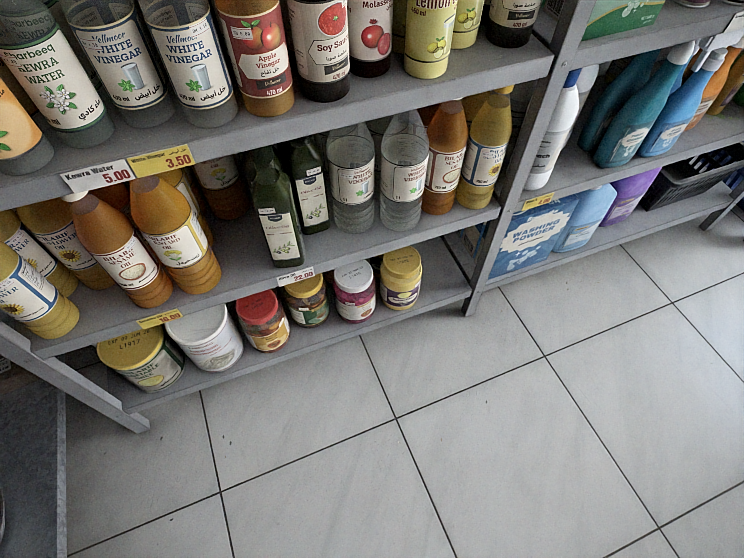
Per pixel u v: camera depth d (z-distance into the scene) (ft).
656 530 3.292
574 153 3.263
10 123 1.517
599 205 3.583
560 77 2.214
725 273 4.544
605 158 3.094
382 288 3.592
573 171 3.160
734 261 4.627
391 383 3.905
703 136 3.367
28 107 1.695
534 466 3.534
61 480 2.907
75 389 2.825
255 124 1.818
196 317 3.101
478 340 4.132
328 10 1.586
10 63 1.442
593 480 3.478
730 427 3.701
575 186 3.116
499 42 2.110
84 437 3.652
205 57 1.580
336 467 3.528
